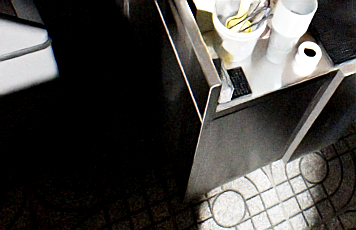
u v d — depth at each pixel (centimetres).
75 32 202.4
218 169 149.0
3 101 140.5
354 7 140.8
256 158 161.3
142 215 165.8
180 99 127.1
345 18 136.2
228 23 119.1
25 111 150.5
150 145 180.9
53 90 149.7
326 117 151.2
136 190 170.1
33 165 167.1
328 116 151.4
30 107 150.2
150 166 176.2
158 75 151.6
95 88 189.2
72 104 183.1
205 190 162.5
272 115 130.7
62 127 171.1
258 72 117.0
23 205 159.5
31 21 126.5
